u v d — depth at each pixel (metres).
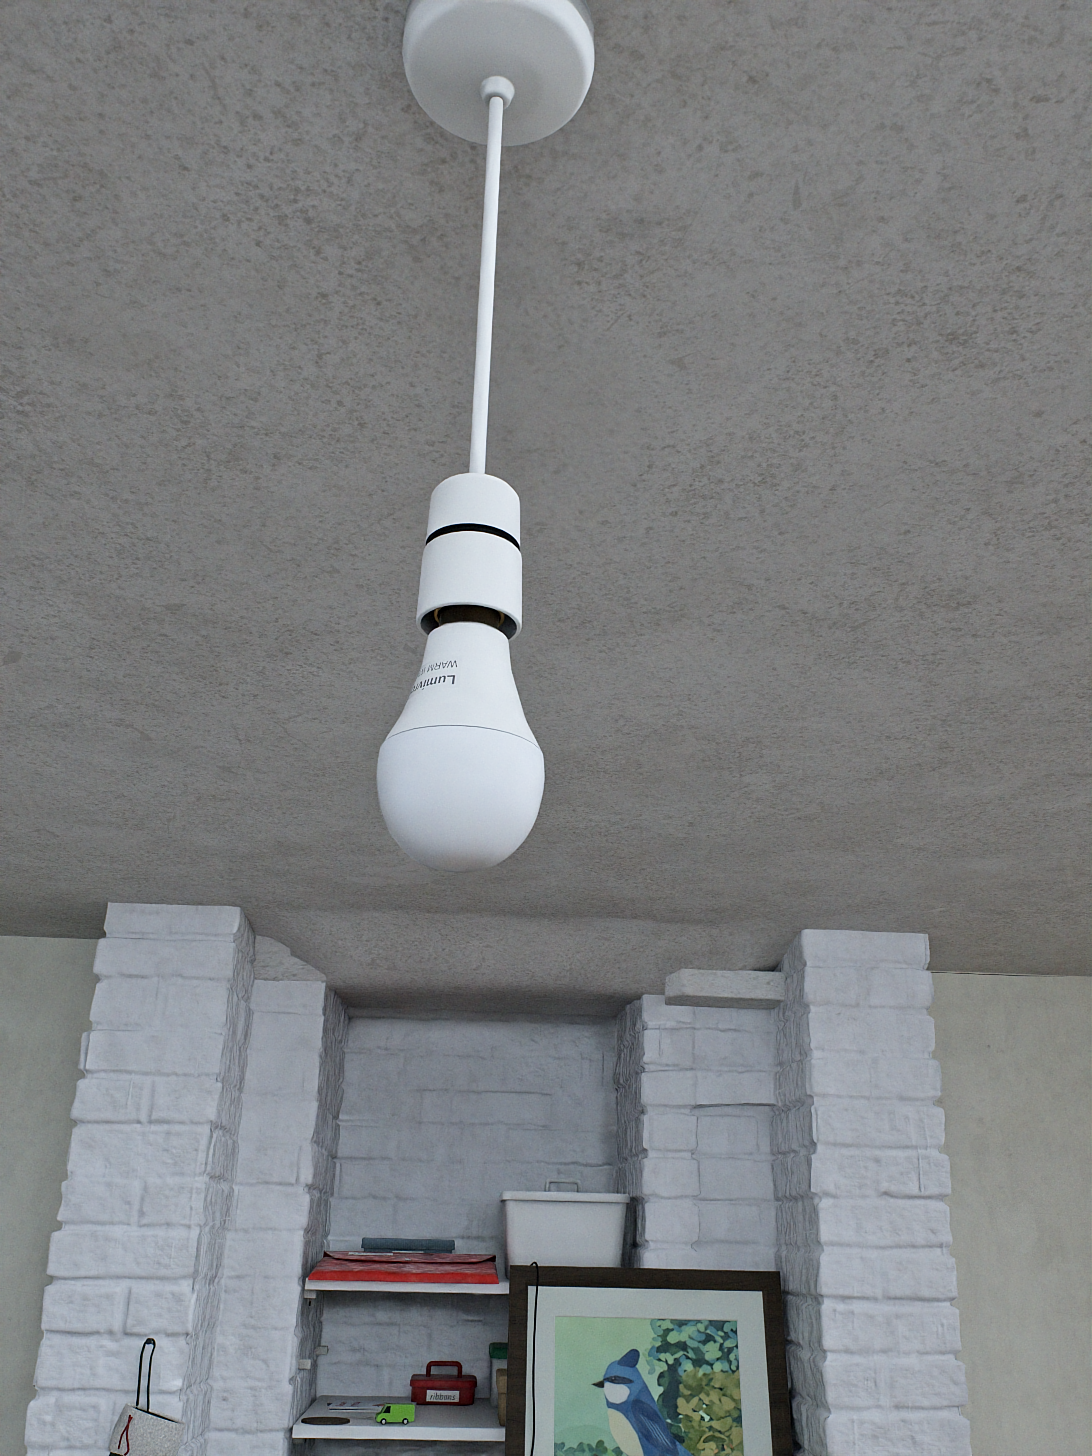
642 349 0.799
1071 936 2.221
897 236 0.706
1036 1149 2.401
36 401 0.864
